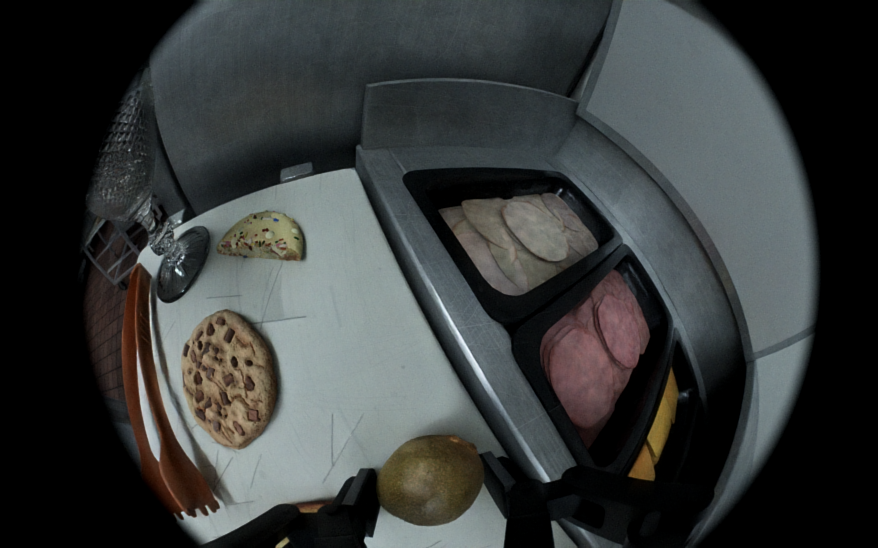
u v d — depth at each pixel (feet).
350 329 0.401
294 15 0.195
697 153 0.398
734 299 0.386
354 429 0.297
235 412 0.192
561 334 0.614
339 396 0.324
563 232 0.963
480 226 0.778
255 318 0.336
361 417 0.315
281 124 0.559
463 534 0.201
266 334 0.330
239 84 0.292
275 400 0.264
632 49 0.345
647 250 0.939
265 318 0.346
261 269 0.395
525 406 0.361
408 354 0.410
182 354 0.181
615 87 0.596
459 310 0.443
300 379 0.313
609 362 0.593
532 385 0.381
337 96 0.607
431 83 0.560
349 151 0.875
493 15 0.469
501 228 0.810
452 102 0.667
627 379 0.598
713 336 0.554
